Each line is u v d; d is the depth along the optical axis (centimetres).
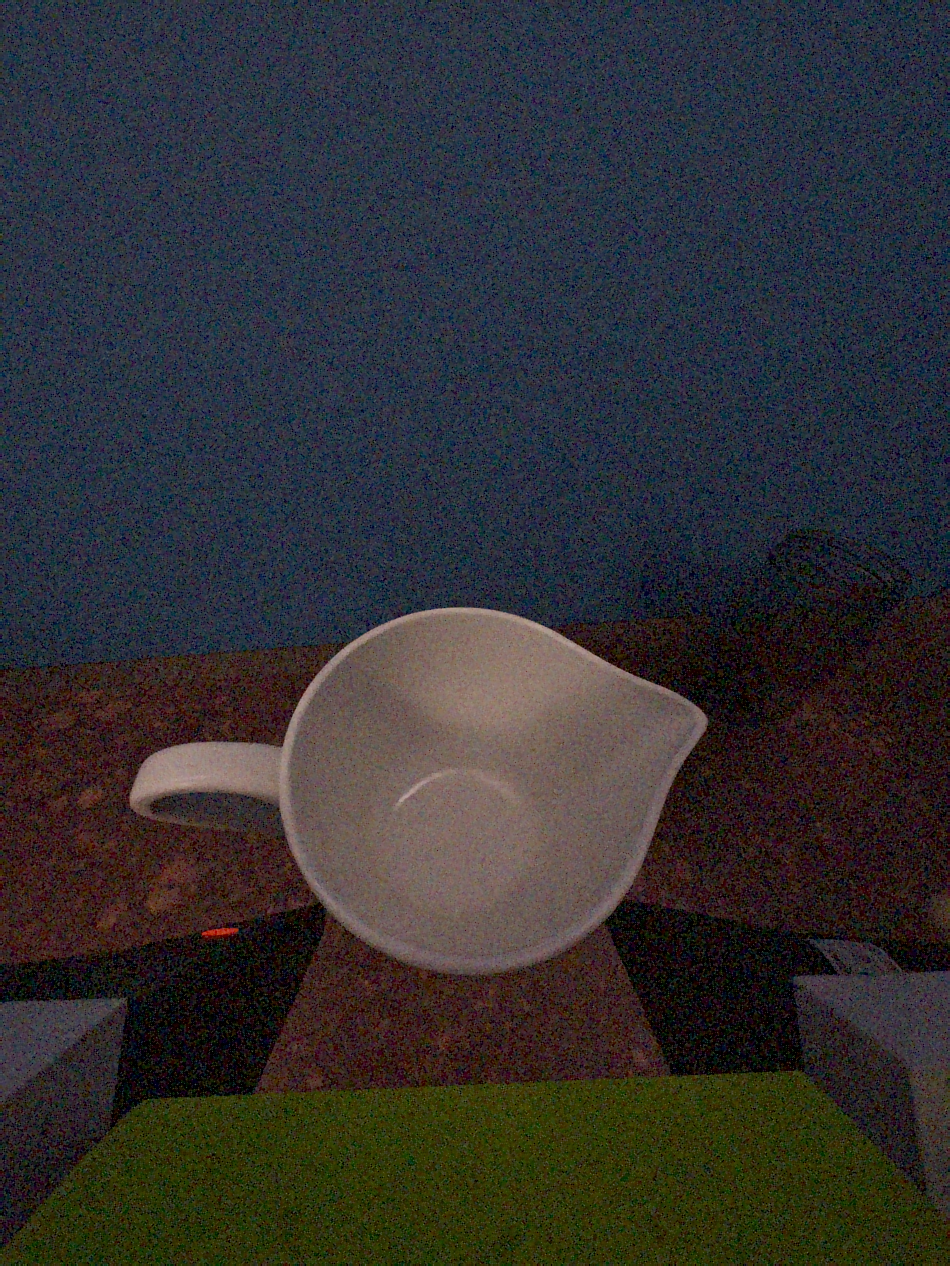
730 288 19.3
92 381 16.7
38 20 11.2
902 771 26.6
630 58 13.9
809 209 17.9
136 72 12.1
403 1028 15.5
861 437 27.1
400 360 18.5
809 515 31.1
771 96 15.2
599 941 18.2
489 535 26.1
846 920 19.8
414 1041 15.3
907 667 34.5
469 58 13.2
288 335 17.0
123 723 23.5
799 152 16.5
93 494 19.6
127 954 5.5
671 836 21.9
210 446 19.3
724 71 14.5
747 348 21.4
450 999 16.2
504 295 17.7
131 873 18.2
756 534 31.3
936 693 32.5
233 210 14.3
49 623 23.8
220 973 5.4
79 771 21.3
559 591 31.1
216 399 18.0
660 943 7.0
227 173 13.7
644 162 15.7
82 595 23.1
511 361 19.5
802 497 29.7
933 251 20.1
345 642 30.0
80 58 11.7
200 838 19.6
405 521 24.2
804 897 20.4
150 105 12.5
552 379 20.4
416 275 16.6
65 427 17.6
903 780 26.1
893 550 36.5
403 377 19.0
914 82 15.8
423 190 15.0
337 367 18.2
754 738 27.3
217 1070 5.3
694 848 21.6
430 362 18.8
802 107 15.6
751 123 15.6
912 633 38.3
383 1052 15.0
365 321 17.3
